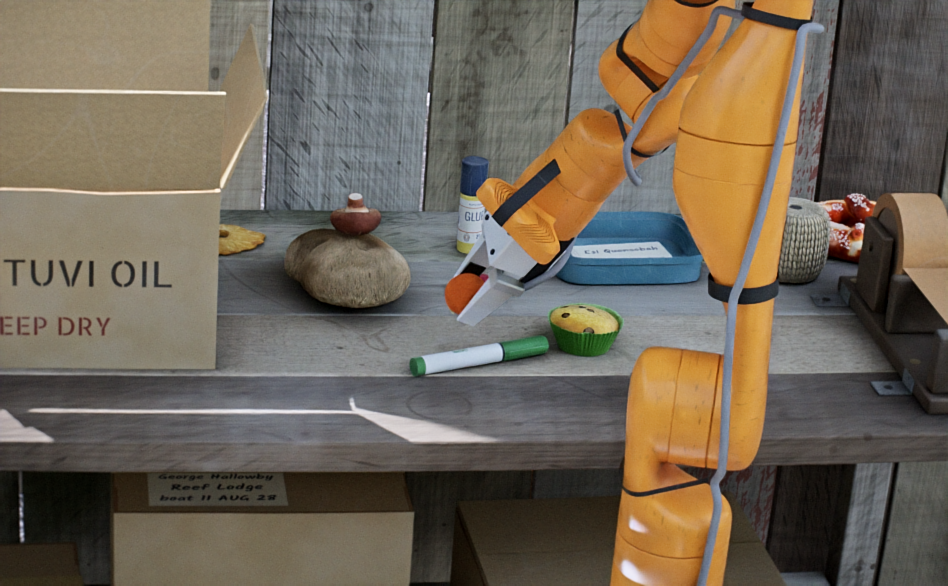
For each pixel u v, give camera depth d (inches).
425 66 98.31
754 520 109.42
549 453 80.85
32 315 81.83
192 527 86.97
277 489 89.02
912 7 101.22
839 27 101.05
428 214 99.97
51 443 77.42
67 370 82.66
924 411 85.09
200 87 89.67
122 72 89.10
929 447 83.58
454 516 106.48
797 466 108.72
